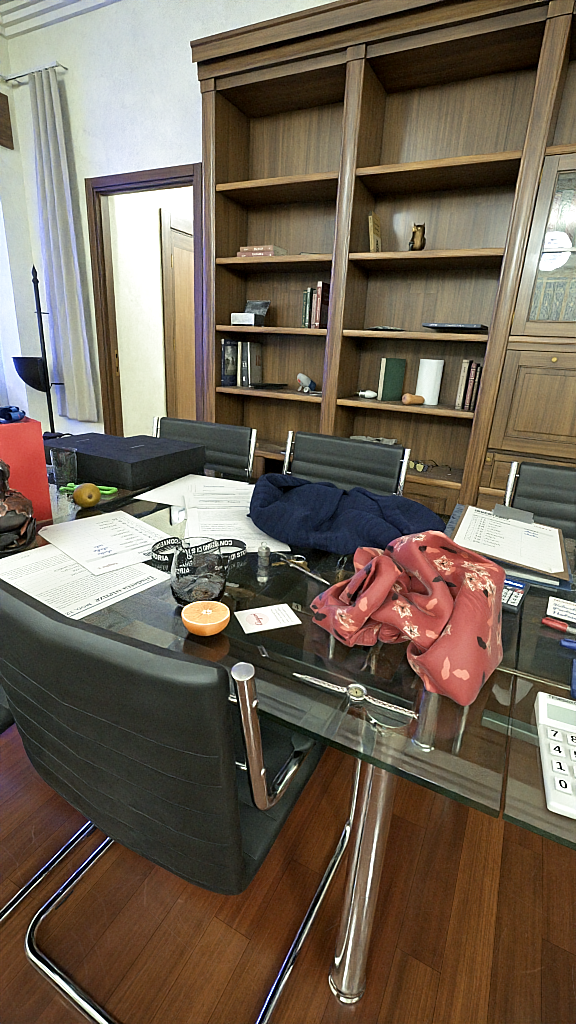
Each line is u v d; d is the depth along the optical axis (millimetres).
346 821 1183
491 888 1101
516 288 2083
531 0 1794
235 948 966
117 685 531
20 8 3142
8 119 3424
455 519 1132
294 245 2811
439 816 1266
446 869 1136
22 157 3573
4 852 1120
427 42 1995
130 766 599
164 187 3153
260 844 727
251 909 1034
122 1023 851
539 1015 891
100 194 3386
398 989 917
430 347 2626
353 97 2162
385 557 676
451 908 1056
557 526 1569
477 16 1880
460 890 1093
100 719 584
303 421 3103
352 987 881
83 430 4095
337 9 2042
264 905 1043
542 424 2197
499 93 2188
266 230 2863
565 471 1534
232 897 1054
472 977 941
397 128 2410
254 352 3022
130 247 4049
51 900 1006
